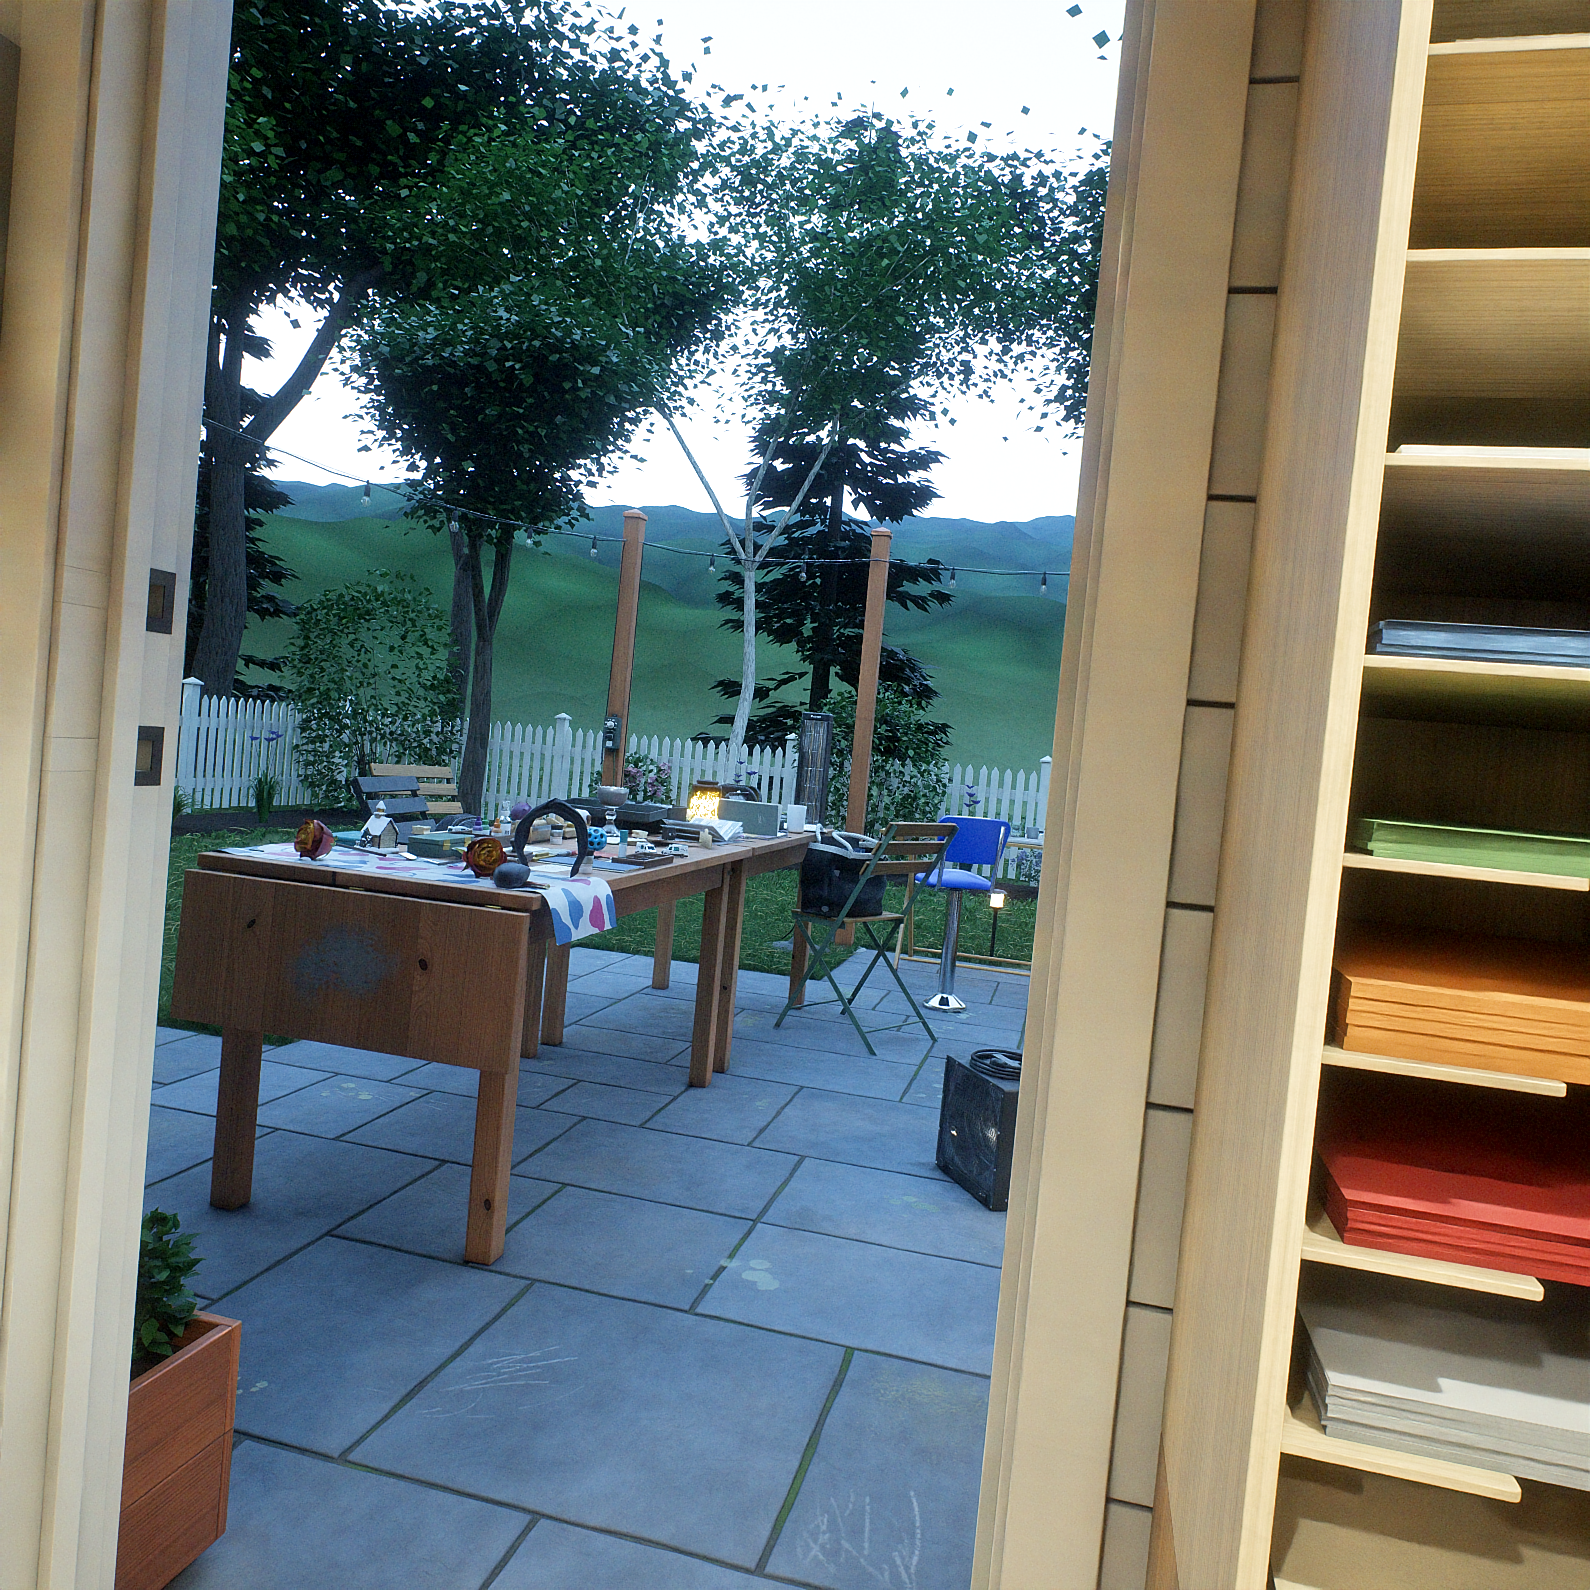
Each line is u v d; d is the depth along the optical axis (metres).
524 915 2.199
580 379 8.285
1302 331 0.656
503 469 8.718
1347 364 0.511
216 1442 1.431
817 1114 3.457
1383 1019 0.487
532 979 3.748
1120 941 0.806
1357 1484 0.591
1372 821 0.499
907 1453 1.815
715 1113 3.379
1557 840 0.469
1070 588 0.875
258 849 2.516
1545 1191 0.526
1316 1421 0.508
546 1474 1.685
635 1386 1.933
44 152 1.018
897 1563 1.566
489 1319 2.108
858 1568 1.550
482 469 8.751
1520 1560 0.543
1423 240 0.628
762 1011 4.731
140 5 1.054
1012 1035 4.700
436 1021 2.233
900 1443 1.840
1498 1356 0.534
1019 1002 5.373
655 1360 2.018
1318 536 0.541
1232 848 0.737
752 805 4.134
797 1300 2.284
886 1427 1.881
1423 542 0.613
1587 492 0.491
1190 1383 0.688
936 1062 4.173
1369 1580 0.520
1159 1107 0.822
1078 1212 0.814
